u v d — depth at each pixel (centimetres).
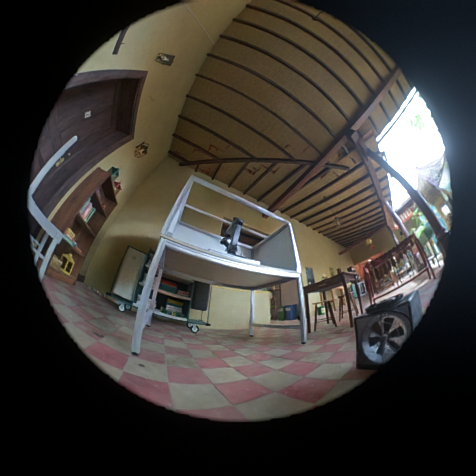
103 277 116.0
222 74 200.1
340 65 114.4
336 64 117.2
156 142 245.9
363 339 18.9
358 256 705.4
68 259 49.6
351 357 20.7
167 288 138.9
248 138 301.1
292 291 382.4
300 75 168.2
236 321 196.5
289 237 171.3
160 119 203.5
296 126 254.5
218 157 351.2
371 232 483.4
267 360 49.3
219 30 100.0
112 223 175.3
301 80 177.0
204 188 375.9
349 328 68.2
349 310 82.8
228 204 388.8
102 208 108.4
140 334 34.1
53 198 34.9
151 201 256.4
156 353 35.7
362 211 409.8
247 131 289.6
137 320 38.7
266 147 307.2
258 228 393.6
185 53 107.6
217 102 250.4
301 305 101.3
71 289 36.5
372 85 106.9
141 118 142.9
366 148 186.2
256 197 477.3
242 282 156.3
